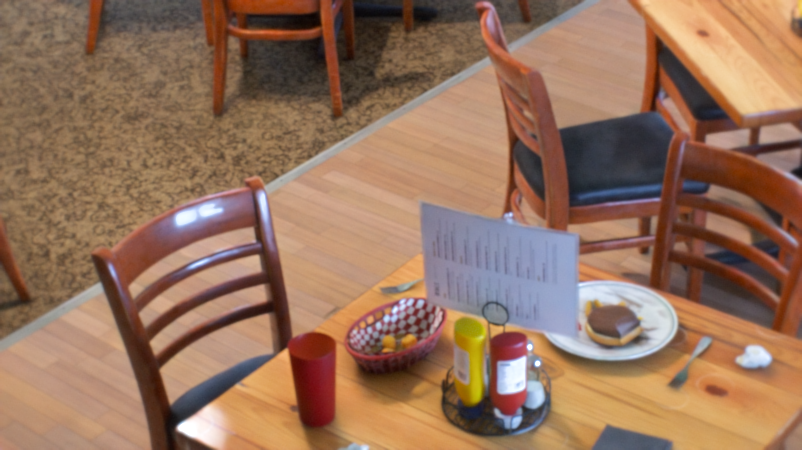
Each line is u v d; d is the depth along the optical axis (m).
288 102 5.831
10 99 5.924
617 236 5.033
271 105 5.816
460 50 6.142
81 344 4.636
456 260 2.998
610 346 3.261
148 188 5.356
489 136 5.584
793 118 4.110
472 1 6.510
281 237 5.084
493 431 3.061
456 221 2.946
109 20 6.469
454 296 3.049
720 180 3.767
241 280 3.700
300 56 6.139
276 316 3.742
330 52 5.634
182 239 3.611
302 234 5.095
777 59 4.324
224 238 5.089
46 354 4.599
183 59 6.150
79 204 5.284
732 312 4.675
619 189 4.365
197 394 3.646
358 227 5.120
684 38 4.443
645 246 4.465
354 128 5.656
